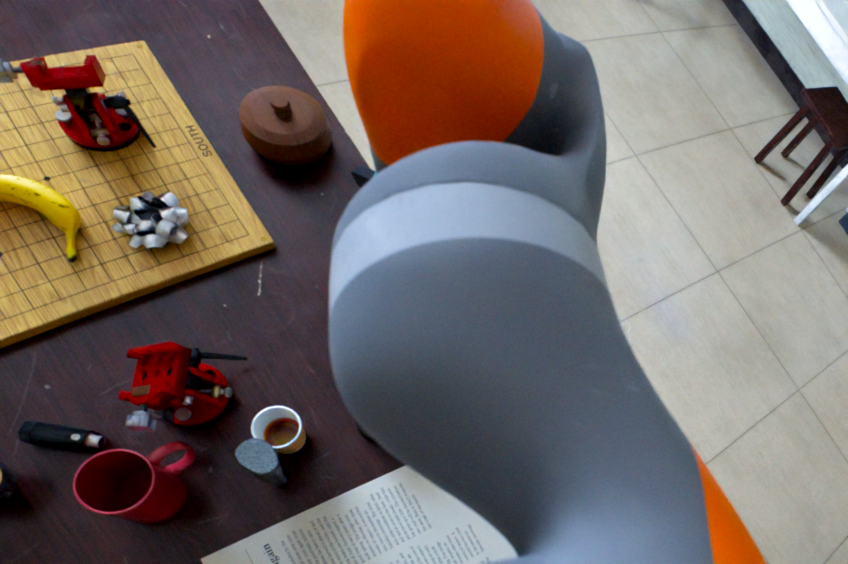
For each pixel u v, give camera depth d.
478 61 0.274
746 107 2.564
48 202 0.611
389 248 0.197
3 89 0.628
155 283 0.680
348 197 0.862
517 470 0.207
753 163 2.476
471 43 0.268
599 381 0.214
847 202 2.760
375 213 0.206
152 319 0.682
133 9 0.749
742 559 0.221
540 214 0.228
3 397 0.579
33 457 0.582
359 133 1.593
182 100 0.760
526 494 0.211
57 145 0.650
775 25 2.612
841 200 2.738
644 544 0.197
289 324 0.773
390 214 0.204
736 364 2.114
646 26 2.372
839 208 2.711
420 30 0.251
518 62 0.294
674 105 2.321
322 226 0.830
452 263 0.197
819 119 2.131
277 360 0.754
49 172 0.639
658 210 2.119
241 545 0.673
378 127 0.300
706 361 2.046
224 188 0.752
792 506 2.073
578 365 0.211
